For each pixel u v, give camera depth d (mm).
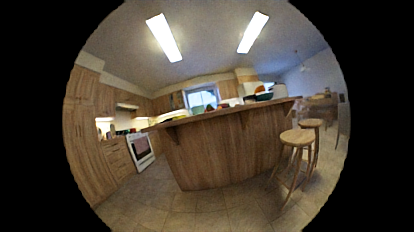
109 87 855
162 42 853
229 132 763
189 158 772
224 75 2759
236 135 765
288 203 208
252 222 231
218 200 593
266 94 607
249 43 1141
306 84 1478
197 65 2011
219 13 494
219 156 773
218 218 369
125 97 1421
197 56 1613
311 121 359
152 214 354
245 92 2332
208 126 760
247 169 783
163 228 221
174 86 2768
